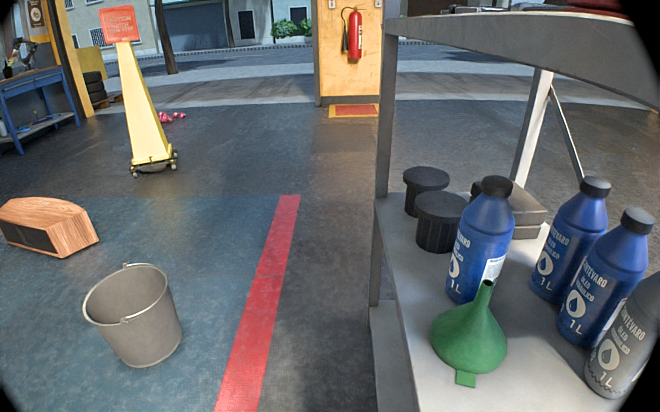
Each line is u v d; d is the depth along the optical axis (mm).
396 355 970
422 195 700
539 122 773
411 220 803
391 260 674
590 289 420
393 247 712
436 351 476
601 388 373
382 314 1113
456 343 451
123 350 1008
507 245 482
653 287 310
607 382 364
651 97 87
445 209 646
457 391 422
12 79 3097
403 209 851
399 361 951
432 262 662
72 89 4399
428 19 355
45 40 4013
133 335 977
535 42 157
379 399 851
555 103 711
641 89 92
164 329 1066
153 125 2450
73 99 4479
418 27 402
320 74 4272
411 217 815
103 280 1102
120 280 1156
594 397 380
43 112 4126
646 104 91
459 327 454
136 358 1039
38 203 1769
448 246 676
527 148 812
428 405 409
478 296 435
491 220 464
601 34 109
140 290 1213
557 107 705
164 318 1058
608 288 395
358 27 3783
